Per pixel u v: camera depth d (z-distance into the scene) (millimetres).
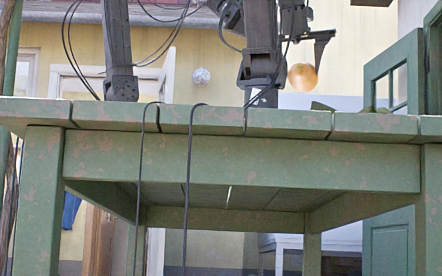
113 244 9768
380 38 8141
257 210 2536
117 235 9791
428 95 4128
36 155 1092
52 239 1072
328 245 5070
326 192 1873
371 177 1110
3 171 2911
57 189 1087
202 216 2529
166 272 5525
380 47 8121
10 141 2989
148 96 7992
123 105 1057
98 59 5838
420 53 4165
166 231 5584
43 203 1079
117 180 1109
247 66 1237
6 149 2932
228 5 1383
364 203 1613
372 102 4835
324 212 2198
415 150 1119
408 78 4255
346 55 8099
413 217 4056
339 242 5065
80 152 1114
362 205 1634
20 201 1079
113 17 1505
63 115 1053
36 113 1053
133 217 2283
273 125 1053
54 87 5777
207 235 5580
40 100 1057
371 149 1118
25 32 5877
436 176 1091
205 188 1904
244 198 2134
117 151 1115
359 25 8168
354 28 8160
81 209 7752
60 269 7630
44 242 1068
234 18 1567
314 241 2498
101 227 8058
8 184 2917
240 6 1618
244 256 7672
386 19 8184
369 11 8200
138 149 1115
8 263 5527
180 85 5803
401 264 4173
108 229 8499
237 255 5554
